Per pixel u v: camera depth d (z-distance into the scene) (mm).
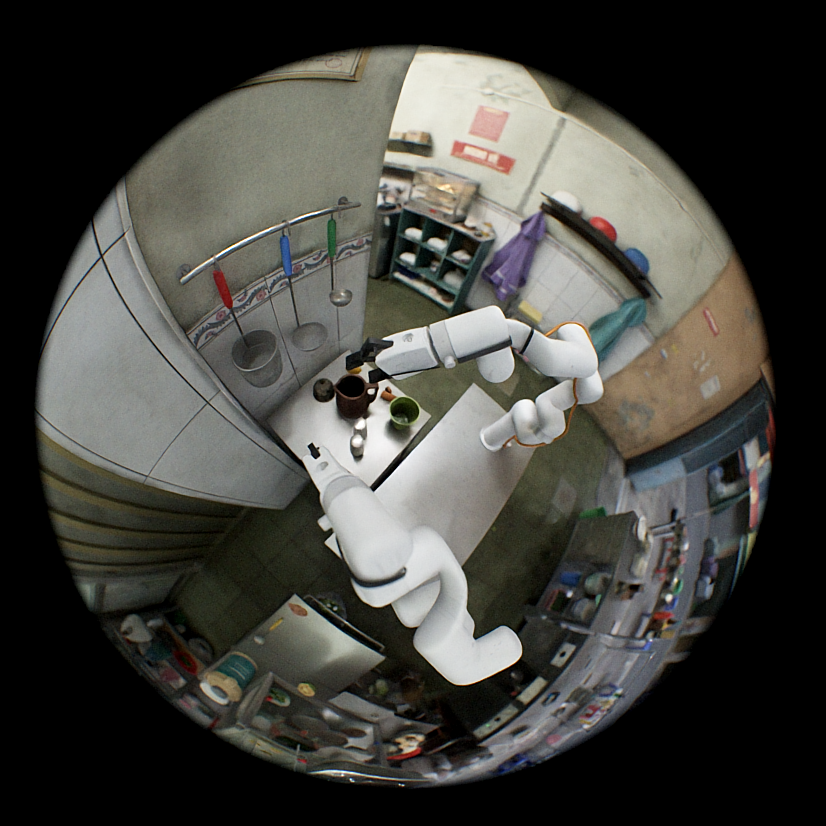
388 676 932
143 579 389
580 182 727
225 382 572
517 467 1002
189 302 312
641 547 850
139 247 111
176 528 649
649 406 1539
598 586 952
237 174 174
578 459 1967
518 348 496
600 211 816
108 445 153
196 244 232
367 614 1159
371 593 221
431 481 906
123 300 102
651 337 1173
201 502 760
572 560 1268
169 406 284
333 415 910
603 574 967
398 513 833
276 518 1310
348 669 541
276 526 1289
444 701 823
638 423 1755
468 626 369
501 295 1909
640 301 1024
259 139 127
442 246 1825
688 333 791
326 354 980
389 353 396
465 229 1575
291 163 237
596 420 2226
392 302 2294
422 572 253
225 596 955
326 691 449
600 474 1962
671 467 1381
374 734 269
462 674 193
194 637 634
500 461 998
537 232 1307
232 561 1096
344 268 676
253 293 460
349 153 299
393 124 977
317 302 700
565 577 1219
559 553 1536
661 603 404
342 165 325
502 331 347
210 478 516
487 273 1945
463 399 1091
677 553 543
